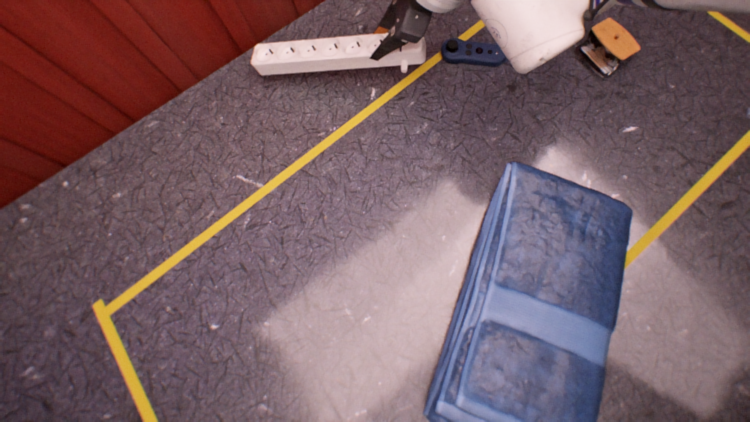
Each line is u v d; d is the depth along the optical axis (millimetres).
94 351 800
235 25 1076
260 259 857
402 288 824
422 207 887
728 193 875
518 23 584
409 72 1020
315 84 1016
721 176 890
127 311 826
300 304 820
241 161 944
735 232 843
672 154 913
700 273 815
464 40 1050
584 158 917
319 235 872
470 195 893
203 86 1025
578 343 699
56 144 1003
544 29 575
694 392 738
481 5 611
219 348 794
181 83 1096
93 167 951
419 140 948
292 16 1206
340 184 914
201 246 871
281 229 879
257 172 932
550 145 931
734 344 765
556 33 573
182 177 934
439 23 1074
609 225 774
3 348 808
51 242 886
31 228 900
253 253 862
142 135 979
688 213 862
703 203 869
